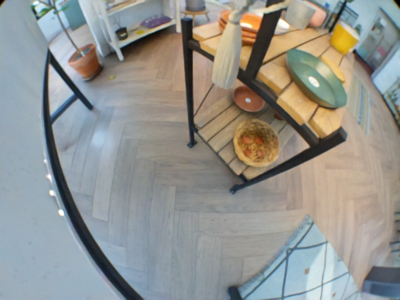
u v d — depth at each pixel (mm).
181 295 630
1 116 69
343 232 729
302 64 263
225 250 739
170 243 747
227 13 257
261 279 661
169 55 1246
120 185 846
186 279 673
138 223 777
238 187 746
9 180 72
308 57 254
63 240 111
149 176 872
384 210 733
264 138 663
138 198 826
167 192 844
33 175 125
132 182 856
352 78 1434
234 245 749
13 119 99
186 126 985
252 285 650
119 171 875
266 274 672
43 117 234
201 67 1185
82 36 1627
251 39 243
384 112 1316
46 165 172
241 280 670
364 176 885
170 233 767
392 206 726
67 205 194
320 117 213
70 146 921
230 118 713
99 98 1071
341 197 829
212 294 637
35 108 186
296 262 686
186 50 326
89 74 1100
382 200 780
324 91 237
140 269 679
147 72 1162
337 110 224
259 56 197
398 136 1173
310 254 696
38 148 156
